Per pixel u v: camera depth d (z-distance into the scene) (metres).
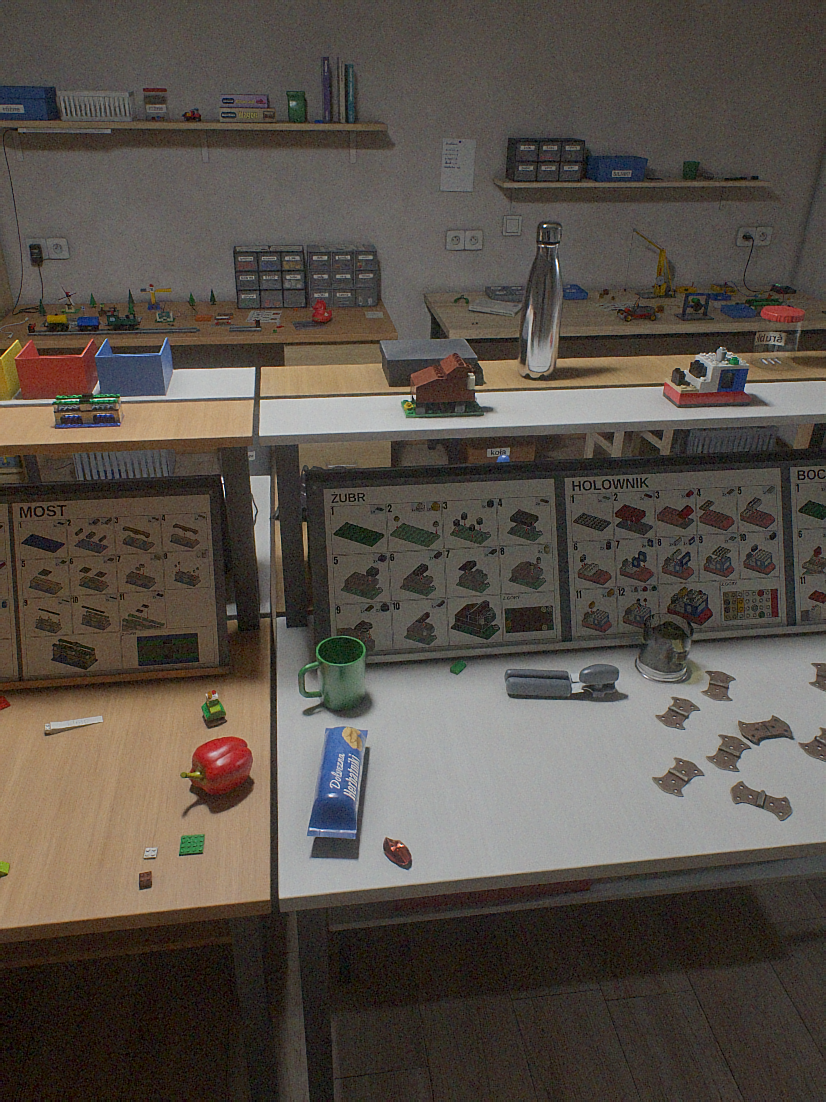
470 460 3.983
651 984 1.791
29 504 1.442
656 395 1.478
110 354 1.509
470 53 3.532
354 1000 1.751
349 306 3.793
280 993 1.762
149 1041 1.674
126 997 1.751
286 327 3.481
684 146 3.825
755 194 3.971
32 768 1.288
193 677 1.483
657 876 1.765
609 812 1.226
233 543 1.514
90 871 1.125
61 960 1.598
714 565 1.598
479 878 1.126
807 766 1.313
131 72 3.404
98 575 1.459
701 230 4.018
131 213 3.651
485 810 1.226
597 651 1.565
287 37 3.417
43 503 1.445
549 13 3.501
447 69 3.549
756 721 1.402
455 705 1.427
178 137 3.536
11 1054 1.650
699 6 3.564
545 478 1.555
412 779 1.277
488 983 1.787
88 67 3.377
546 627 1.560
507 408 1.412
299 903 1.102
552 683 1.435
